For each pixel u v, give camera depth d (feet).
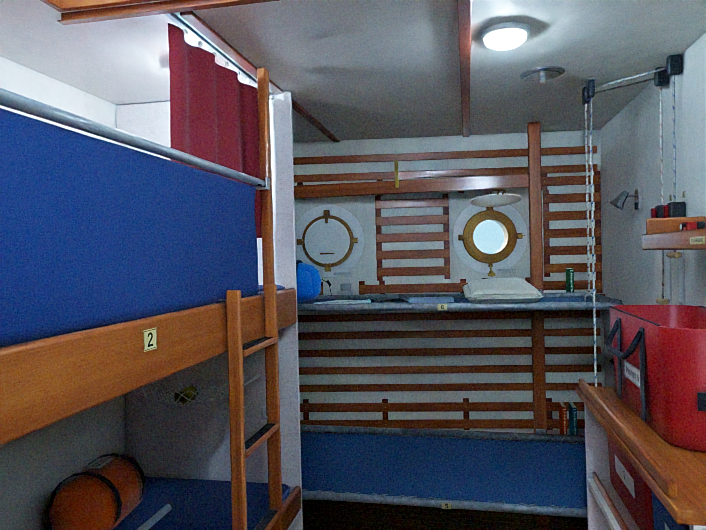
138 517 6.533
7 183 2.856
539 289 9.519
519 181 9.574
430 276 10.577
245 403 7.560
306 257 10.721
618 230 9.220
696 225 5.488
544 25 5.483
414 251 10.566
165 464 7.813
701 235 4.472
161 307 4.225
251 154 6.704
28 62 6.161
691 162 6.208
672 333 4.169
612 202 8.036
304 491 8.101
